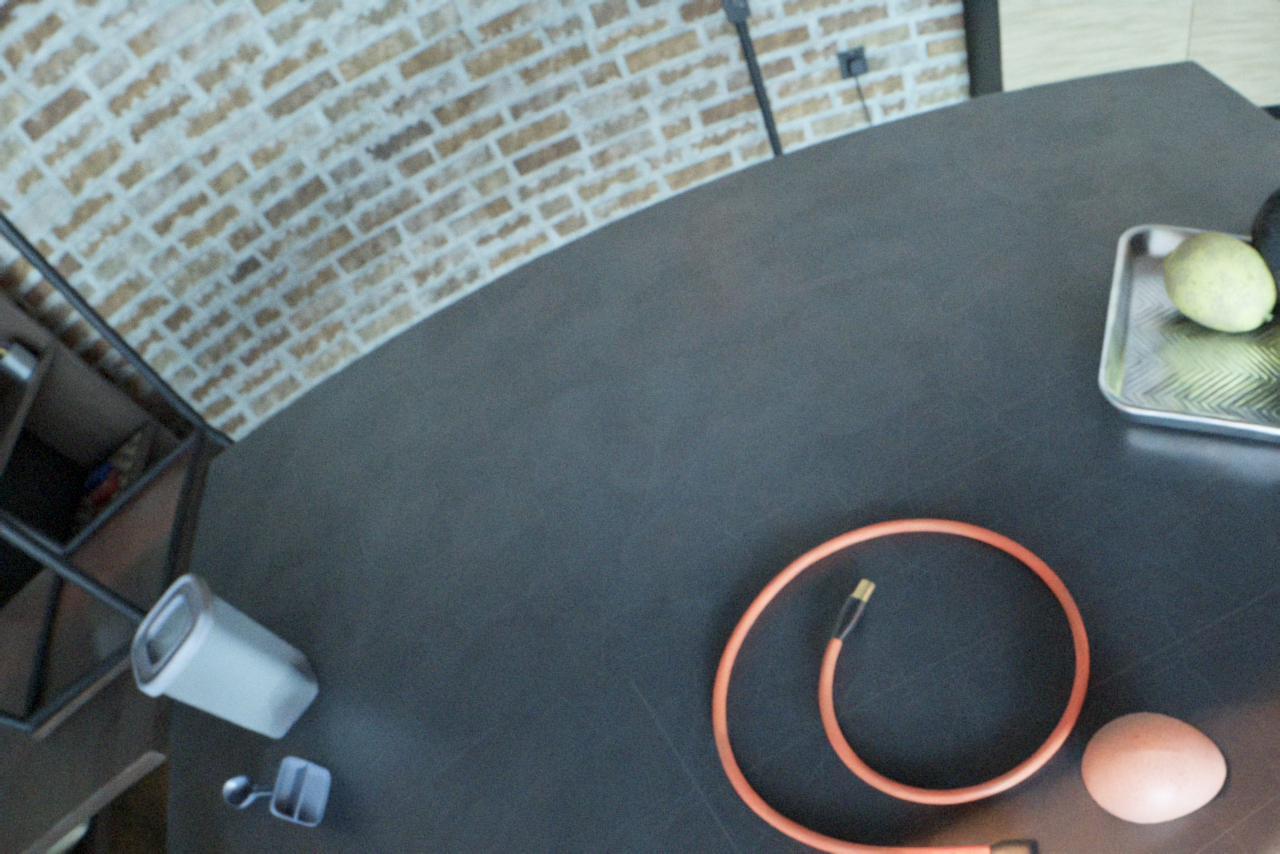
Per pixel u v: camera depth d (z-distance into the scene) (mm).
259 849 431
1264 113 659
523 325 583
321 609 493
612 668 462
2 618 696
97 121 756
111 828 932
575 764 443
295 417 576
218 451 1588
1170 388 520
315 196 1220
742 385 535
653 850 425
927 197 608
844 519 490
